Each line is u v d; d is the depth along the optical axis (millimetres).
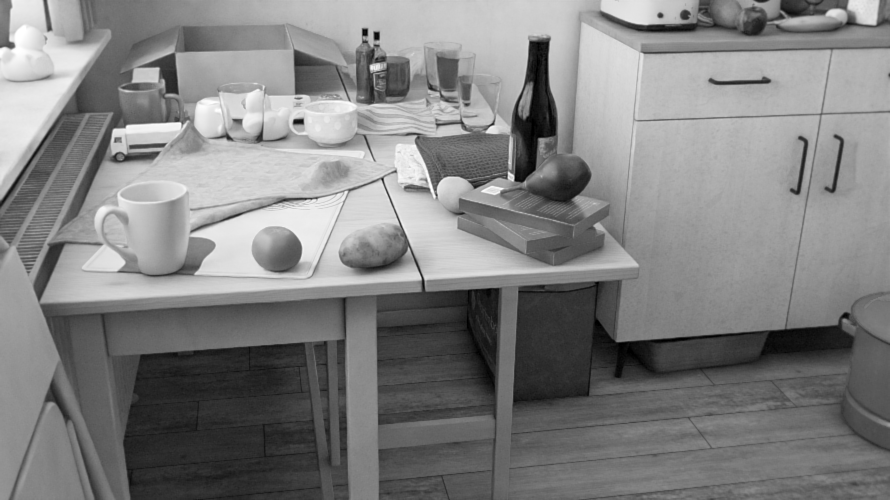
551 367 2339
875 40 2189
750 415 2324
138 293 1178
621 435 2237
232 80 2036
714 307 2390
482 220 1355
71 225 1373
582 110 2517
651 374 2498
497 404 1883
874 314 2204
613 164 2317
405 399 2370
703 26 2292
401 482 2061
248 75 2039
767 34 2204
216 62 2016
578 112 2549
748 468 2125
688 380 2473
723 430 2262
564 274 1264
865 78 2227
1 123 1391
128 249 1205
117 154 1653
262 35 2324
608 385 2444
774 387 2446
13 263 1048
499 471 1944
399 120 1870
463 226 1381
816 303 2441
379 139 1807
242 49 2327
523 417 2302
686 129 2194
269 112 1786
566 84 2559
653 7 2189
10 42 1859
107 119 1986
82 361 1220
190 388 2403
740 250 2341
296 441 2197
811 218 2344
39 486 995
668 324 2384
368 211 1452
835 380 2483
